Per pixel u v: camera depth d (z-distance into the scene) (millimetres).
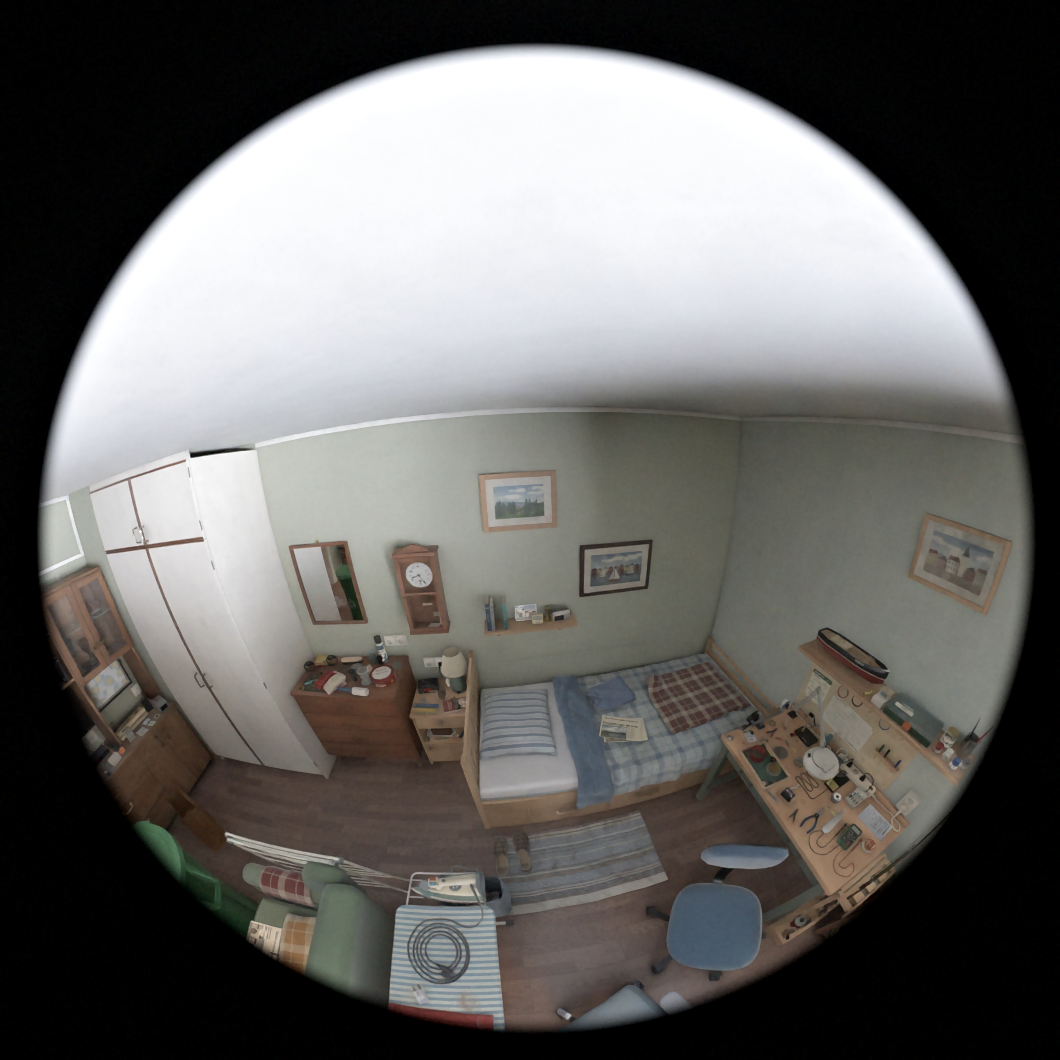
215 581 1210
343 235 152
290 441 1598
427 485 1815
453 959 475
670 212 150
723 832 1360
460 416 1704
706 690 2019
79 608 803
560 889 1181
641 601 2270
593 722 1856
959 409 391
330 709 1728
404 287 259
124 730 904
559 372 788
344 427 1618
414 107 62
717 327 379
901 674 848
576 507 1978
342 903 534
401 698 1863
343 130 64
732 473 2048
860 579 1132
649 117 71
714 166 96
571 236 195
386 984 462
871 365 363
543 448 1838
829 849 665
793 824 847
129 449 558
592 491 1959
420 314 338
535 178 126
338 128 62
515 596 2117
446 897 693
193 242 89
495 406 1594
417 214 150
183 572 1160
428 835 1500
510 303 336
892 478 921
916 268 101
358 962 394
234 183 65
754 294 253
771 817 983
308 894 680
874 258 119
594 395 1271
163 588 1160
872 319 214
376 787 1805
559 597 2163
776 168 81
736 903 726
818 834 752
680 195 130
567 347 548
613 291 301
